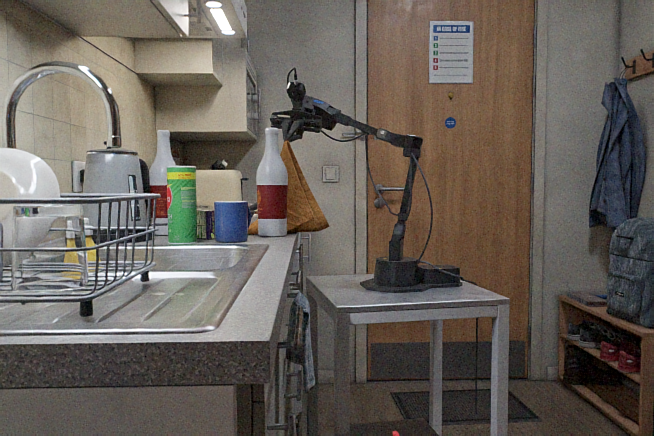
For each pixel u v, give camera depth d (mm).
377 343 2912
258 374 483
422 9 2813
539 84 2841
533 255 2896
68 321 569
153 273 844
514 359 2942
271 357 501
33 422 479
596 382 2779
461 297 1488
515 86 2853
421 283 1650
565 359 2803
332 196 2856
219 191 2030
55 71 999
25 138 1245
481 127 2860
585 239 2914
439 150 2861
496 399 1486
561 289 2927
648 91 2607
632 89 2735
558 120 2870
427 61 2830
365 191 2846
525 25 2835
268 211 1424
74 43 1510
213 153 2823
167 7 1322
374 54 2820
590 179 2895
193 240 1284
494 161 2874
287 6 2790
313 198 1546
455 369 2934
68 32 1473
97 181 1286
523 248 2907
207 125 2321
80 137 1546
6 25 1170
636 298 2257
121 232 1295
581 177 2893
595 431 2334
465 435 2302
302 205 1531
